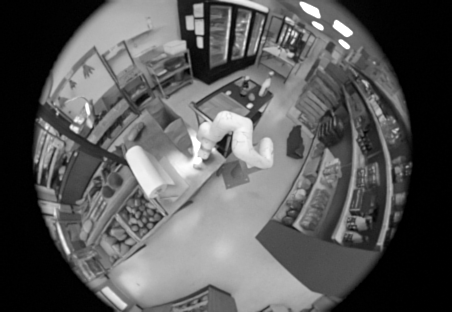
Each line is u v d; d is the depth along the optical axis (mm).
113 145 1568
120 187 542
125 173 581
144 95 1725
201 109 877
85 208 423
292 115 1898
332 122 1383
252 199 1445
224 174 1537
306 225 702
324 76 1201
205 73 1866
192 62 1809
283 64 2558
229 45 1511
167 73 1618
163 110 668
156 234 1154
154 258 981
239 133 403
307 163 1526
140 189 633
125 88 1454
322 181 927
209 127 493
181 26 1057
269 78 794
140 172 362
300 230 774
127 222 537
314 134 1784
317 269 244
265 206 1414
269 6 1325
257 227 1301
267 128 1871
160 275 851
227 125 402
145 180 354
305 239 574
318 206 776
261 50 2218
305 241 556
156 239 1123
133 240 488
